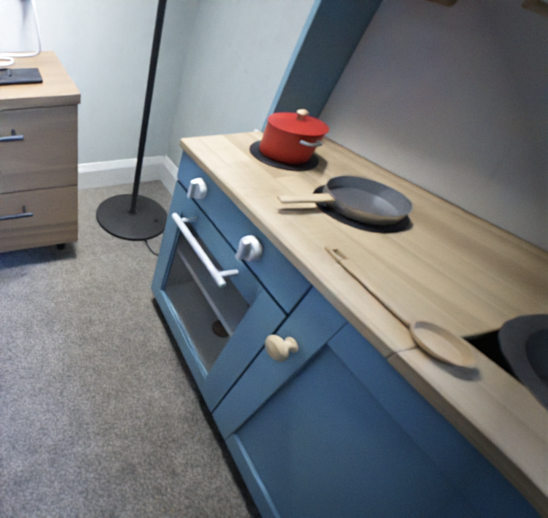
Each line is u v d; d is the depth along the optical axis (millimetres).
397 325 319
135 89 1172
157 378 786
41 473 640
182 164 647
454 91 458
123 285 1003
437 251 400
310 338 399
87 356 826
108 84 1137
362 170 545
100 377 786
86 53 1053
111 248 1125
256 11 805
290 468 482
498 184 431
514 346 305
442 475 297
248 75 859
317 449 427
